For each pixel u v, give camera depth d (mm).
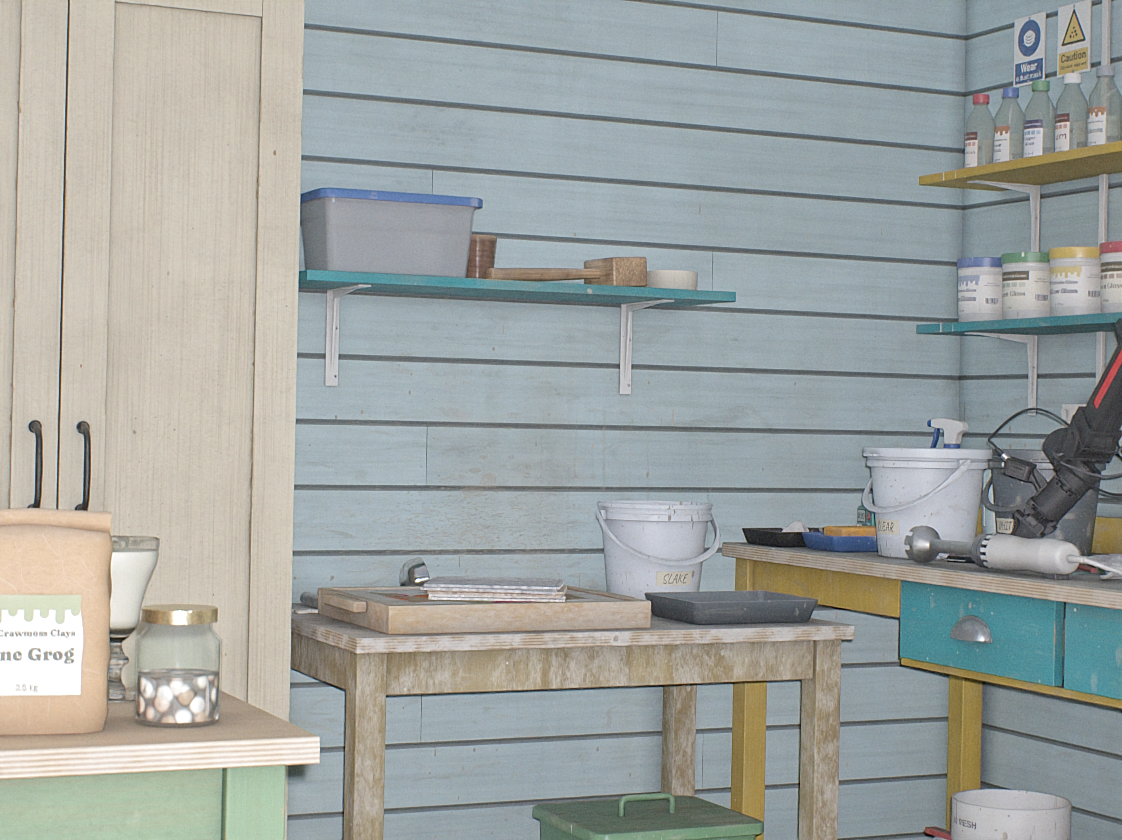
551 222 3946
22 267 3132
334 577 3766
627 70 4014
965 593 3347
